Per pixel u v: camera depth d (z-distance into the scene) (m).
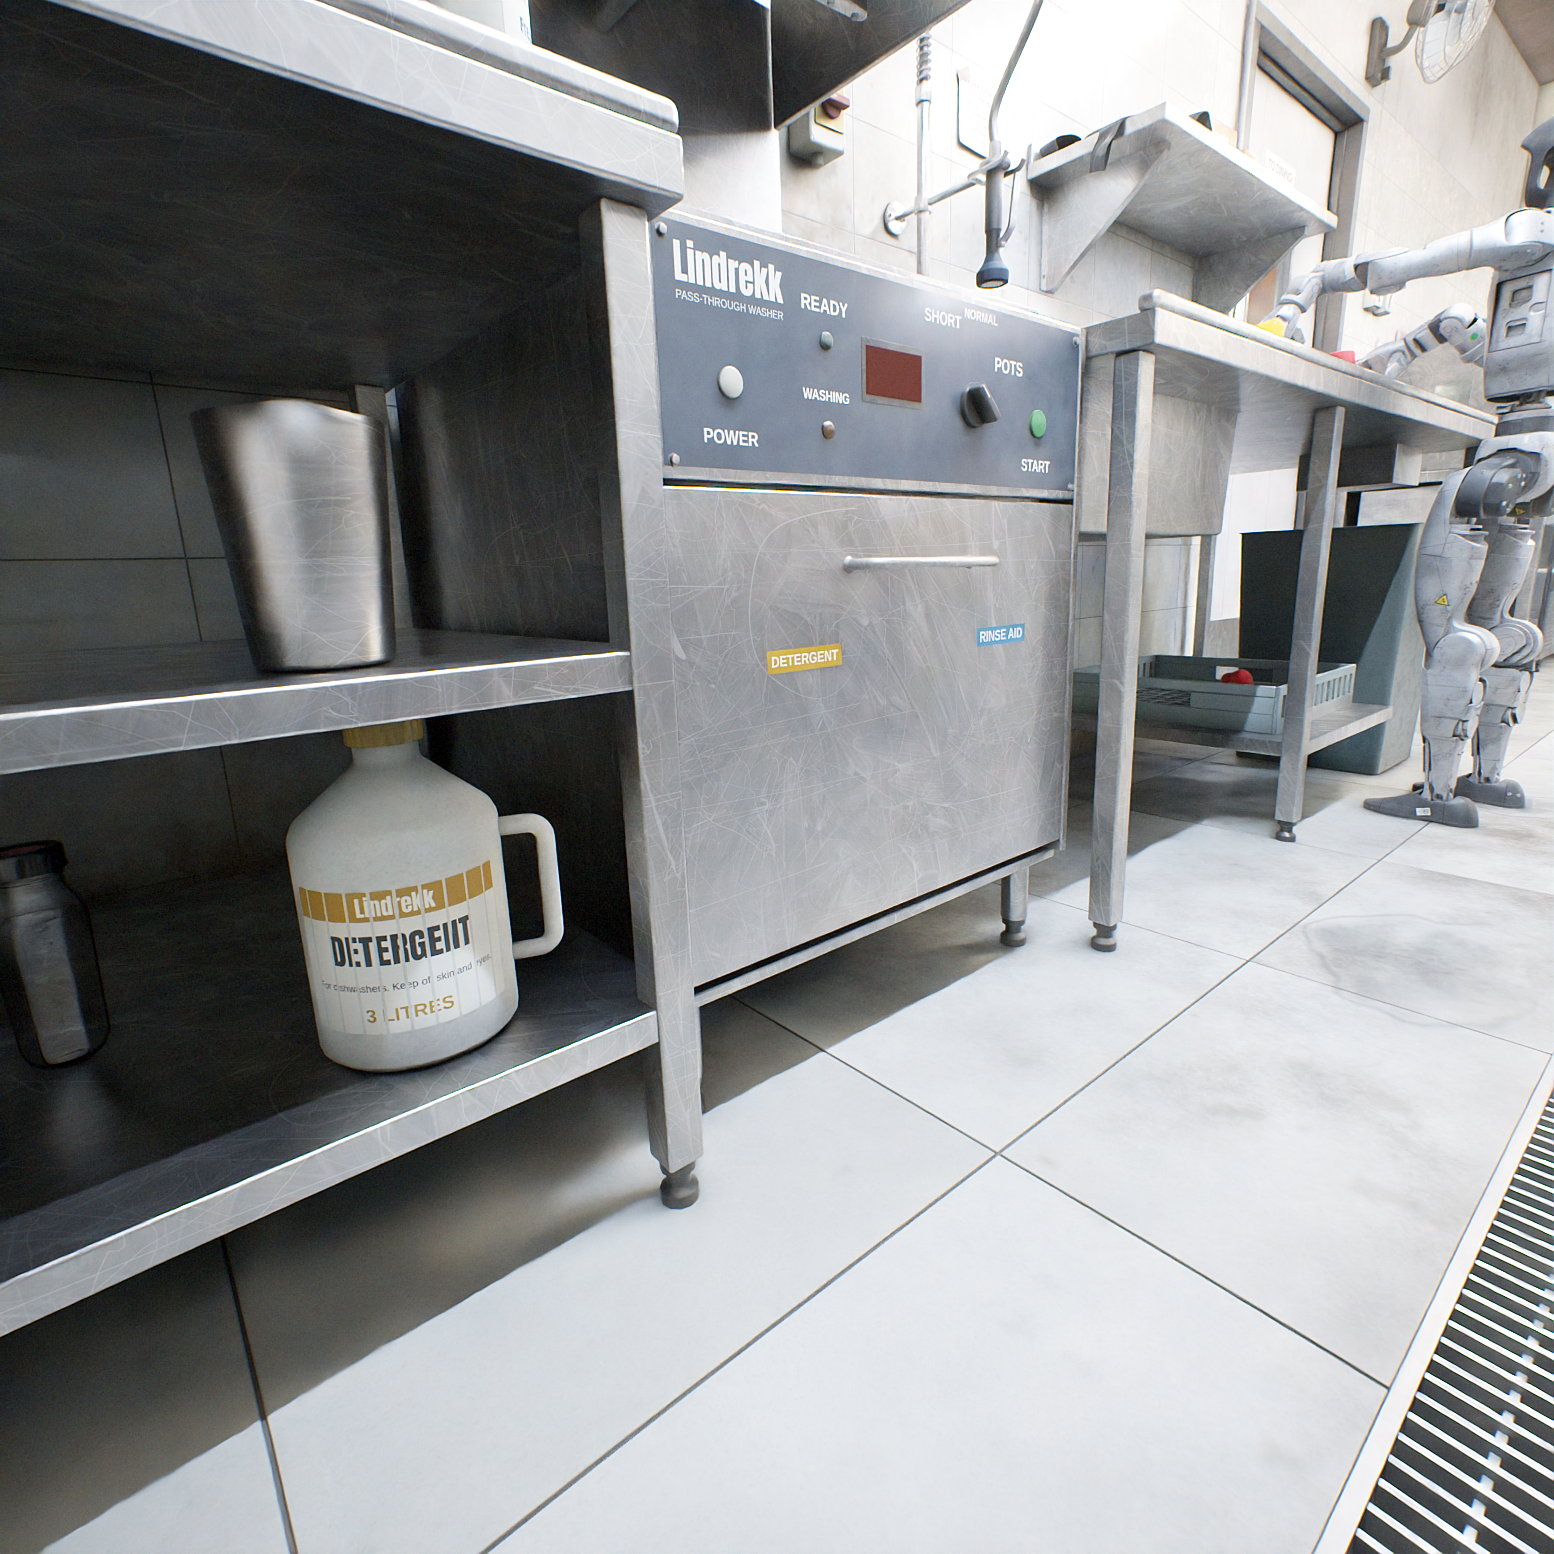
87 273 0.685
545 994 0.749
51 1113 0.604
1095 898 1.228
